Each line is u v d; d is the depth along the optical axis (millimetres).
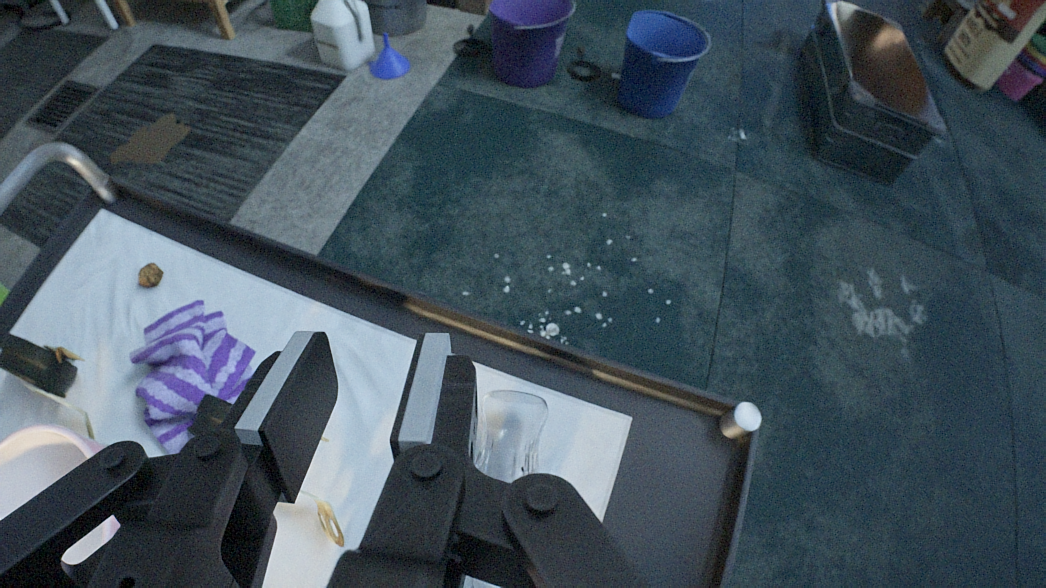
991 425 1179
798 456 1175
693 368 1313
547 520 68
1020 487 1064
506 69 1845
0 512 257
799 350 1337
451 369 109
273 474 91
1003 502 1048
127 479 71
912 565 992
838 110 1595
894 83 1514
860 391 1264
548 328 1374
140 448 78
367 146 1729
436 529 67
